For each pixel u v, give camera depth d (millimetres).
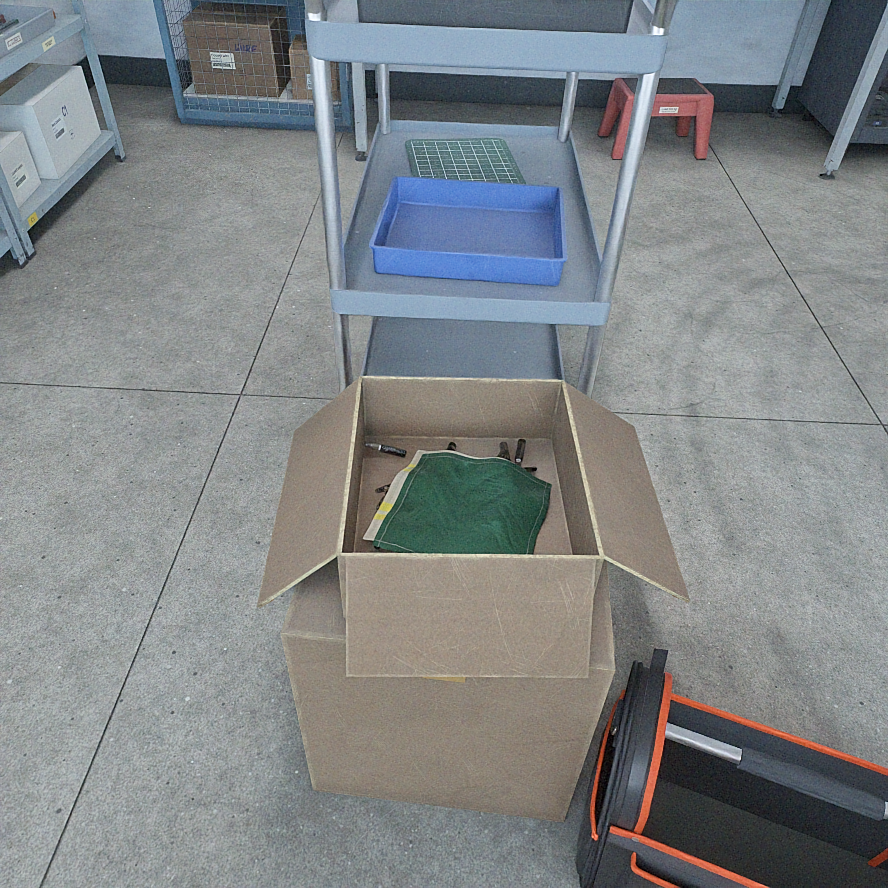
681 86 2824
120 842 1005
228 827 1022
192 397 1713
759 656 1247
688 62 3196
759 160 2904
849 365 1887
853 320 2048
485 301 1085
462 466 963
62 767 1077
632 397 1763
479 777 977
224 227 2353
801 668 1233
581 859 924
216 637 1241
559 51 859
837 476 1580
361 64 2570
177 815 1032
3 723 1124
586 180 2720
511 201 1340
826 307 2095
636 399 1758
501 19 885
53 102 2306
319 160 963
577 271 1194
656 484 1545
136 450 1574
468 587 742
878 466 1608
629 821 814
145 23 3180
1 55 2037
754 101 3281
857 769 906
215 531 1413
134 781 1064
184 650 1222
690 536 1441
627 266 2244
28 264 2137
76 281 2078
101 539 1391
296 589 834
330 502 807
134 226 2336
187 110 2956
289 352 1858
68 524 1416
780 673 1224
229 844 1006
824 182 2756
